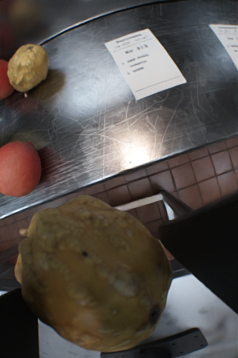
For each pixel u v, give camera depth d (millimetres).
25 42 179
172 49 176
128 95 189
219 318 173
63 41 194
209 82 174
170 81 180
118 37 184
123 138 194
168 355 175
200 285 174
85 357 213
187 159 1050
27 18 135
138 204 972
